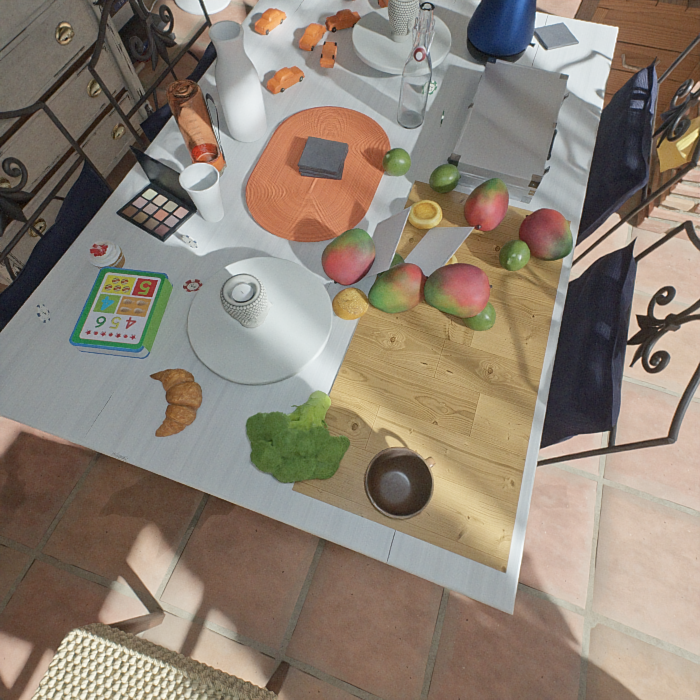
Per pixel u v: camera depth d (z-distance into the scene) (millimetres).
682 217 1905
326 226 1008
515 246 925
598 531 1475
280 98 1207
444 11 1382
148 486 1511
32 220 1012
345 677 1296
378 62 1179
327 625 1349
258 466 694
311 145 1071
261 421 708
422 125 1171
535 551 1444
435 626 1353
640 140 1091
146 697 896
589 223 1171
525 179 1007
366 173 1079
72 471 1529
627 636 1355
